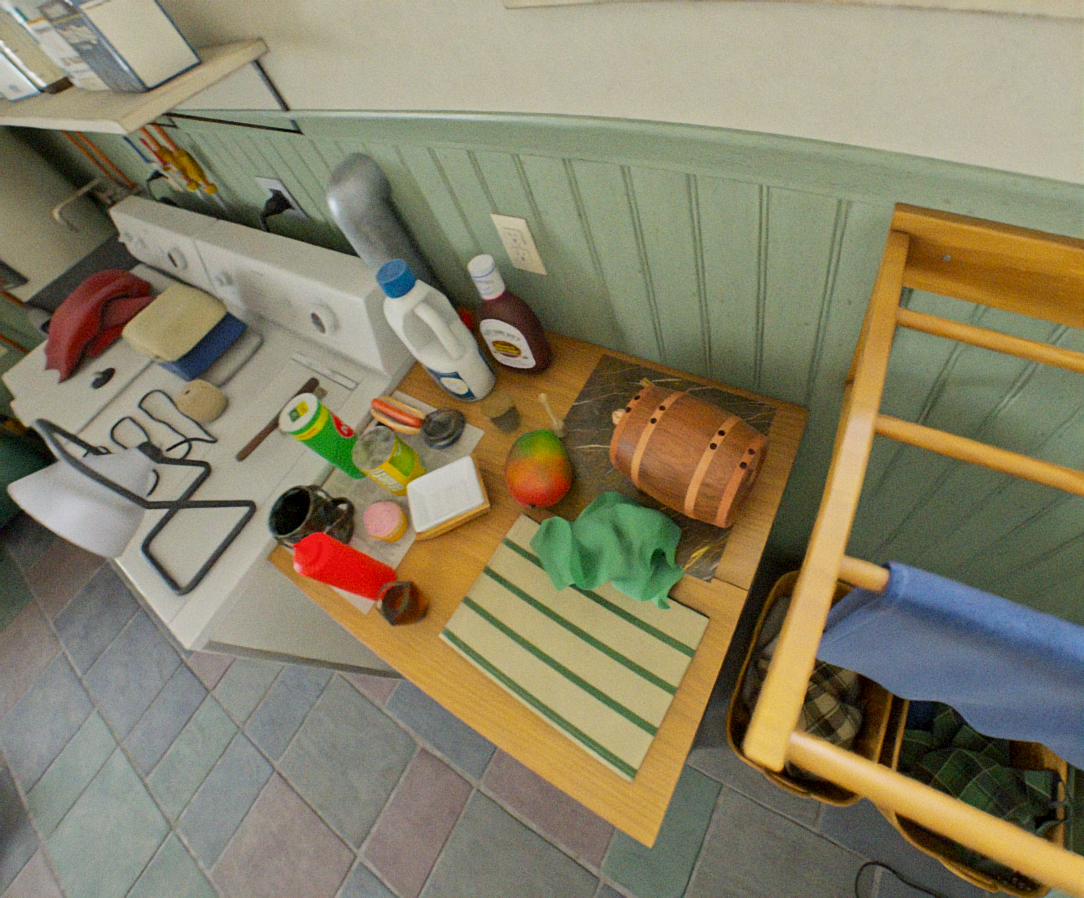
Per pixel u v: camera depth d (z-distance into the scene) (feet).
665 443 1.918
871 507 3.054
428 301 2.499
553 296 2.799
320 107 2.376
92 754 4.382
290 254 3.109
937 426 2.154
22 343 6.633
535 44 1.580
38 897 3.652
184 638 2.141
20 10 2.118
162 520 2.551
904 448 2.410
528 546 2.271
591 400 2.748
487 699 1.893
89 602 5.516
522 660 1.958
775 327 2.163
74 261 5.809
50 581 5.791
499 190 2.274
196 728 4.446
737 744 3.481
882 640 1.089
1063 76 0.993
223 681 4.717
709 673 1.845
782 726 0.763
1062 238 1.238
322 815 3.882
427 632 2.095
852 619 1.096
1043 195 1.186
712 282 2.126
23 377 3.816
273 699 4.553
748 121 1.478
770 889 3.218
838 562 0.915
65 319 3.732
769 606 4.381
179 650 4.993
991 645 0.825
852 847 3.290
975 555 2.949
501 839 3.644
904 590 0.874
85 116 1.933
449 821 3.764
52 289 5.354
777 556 4.635
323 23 1.895
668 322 2.499
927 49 1.093
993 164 1.220
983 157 1.219
